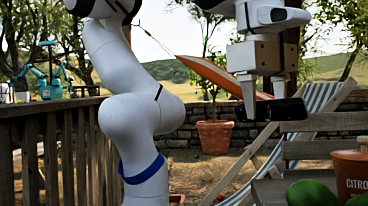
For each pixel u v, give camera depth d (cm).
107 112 95.7
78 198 164.3
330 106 163.3
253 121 82.2
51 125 135.0
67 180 148.6
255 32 75.6
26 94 852.5
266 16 73.2
